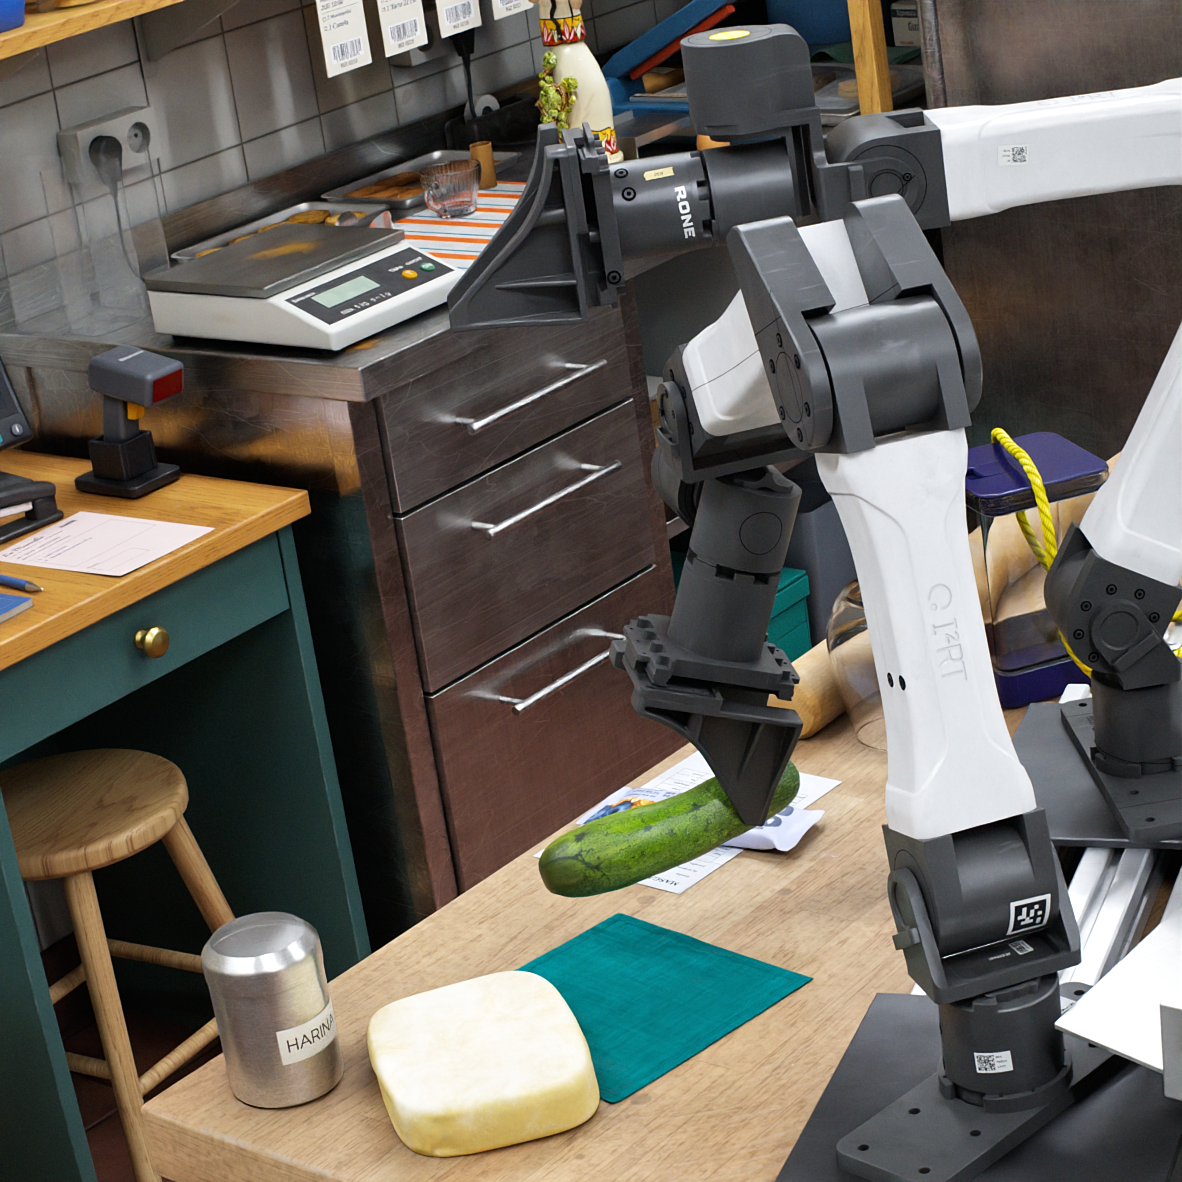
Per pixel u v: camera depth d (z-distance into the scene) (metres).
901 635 1.413
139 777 3.295
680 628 1.707
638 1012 1.708
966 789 1.421
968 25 3.661
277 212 3.781
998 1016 1.426
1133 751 1.775
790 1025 1.671
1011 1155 1.423
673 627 1.713
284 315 3.160
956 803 1.420
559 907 1.853
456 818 3.334
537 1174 1.558
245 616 3.168
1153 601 1.735
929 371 1.401
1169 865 1.786
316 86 3.862
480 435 3.284
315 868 3.371
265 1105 1.658
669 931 1.799
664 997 1.720
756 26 1.646
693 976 1.741
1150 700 1.760
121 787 3.277
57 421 3.471
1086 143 1.643
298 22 3.819
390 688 3.250
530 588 3.386
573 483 3.367
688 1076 1.633
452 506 3.262
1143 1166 1.395
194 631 3.111
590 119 3.610
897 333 1.400
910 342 1.399
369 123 3.951
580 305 1.634
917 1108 1.459
